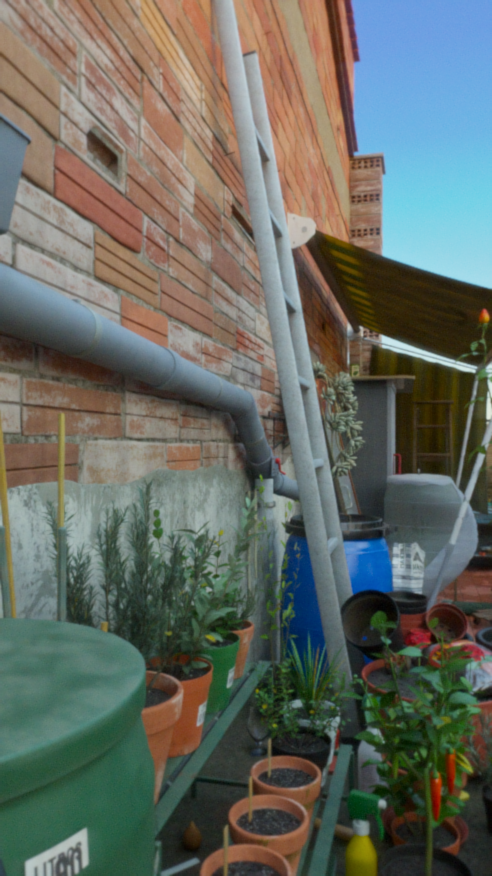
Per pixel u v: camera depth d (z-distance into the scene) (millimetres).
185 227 1980
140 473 1658
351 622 2311
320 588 2112
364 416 4483
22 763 435
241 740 2175
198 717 1289
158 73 1775
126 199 1597
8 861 427
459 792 1605
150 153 1721
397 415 6578
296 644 2803
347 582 2466
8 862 427
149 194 1721
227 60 2210
